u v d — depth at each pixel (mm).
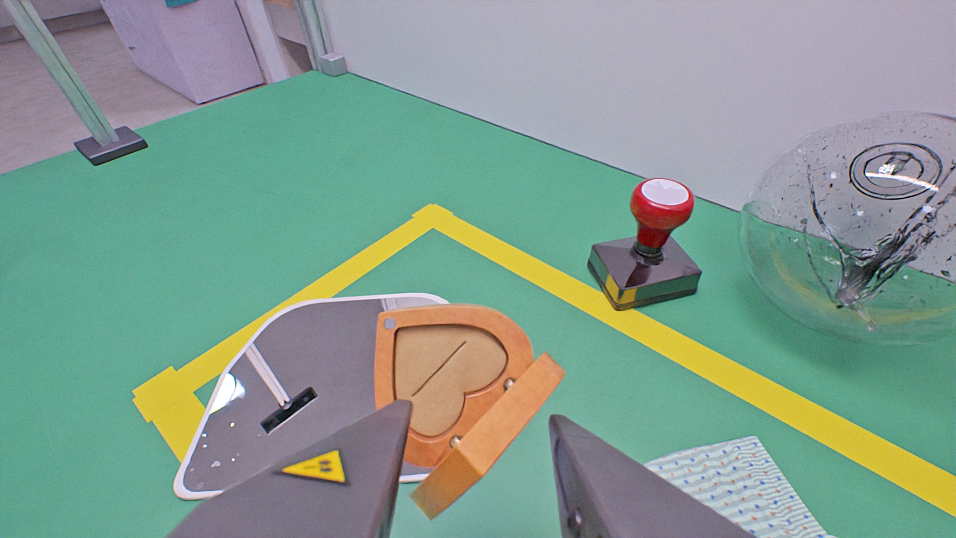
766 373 297
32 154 2004
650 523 73
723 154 409
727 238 400
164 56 2296
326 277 372
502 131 562
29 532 235
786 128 365
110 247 407
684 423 272
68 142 2084
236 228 424
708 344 315
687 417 275
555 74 478
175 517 239
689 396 286
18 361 315
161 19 2089
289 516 63
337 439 88
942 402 279
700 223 417
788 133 366
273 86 687
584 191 460
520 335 127
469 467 84
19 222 438
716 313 336
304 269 380
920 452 257
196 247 405
